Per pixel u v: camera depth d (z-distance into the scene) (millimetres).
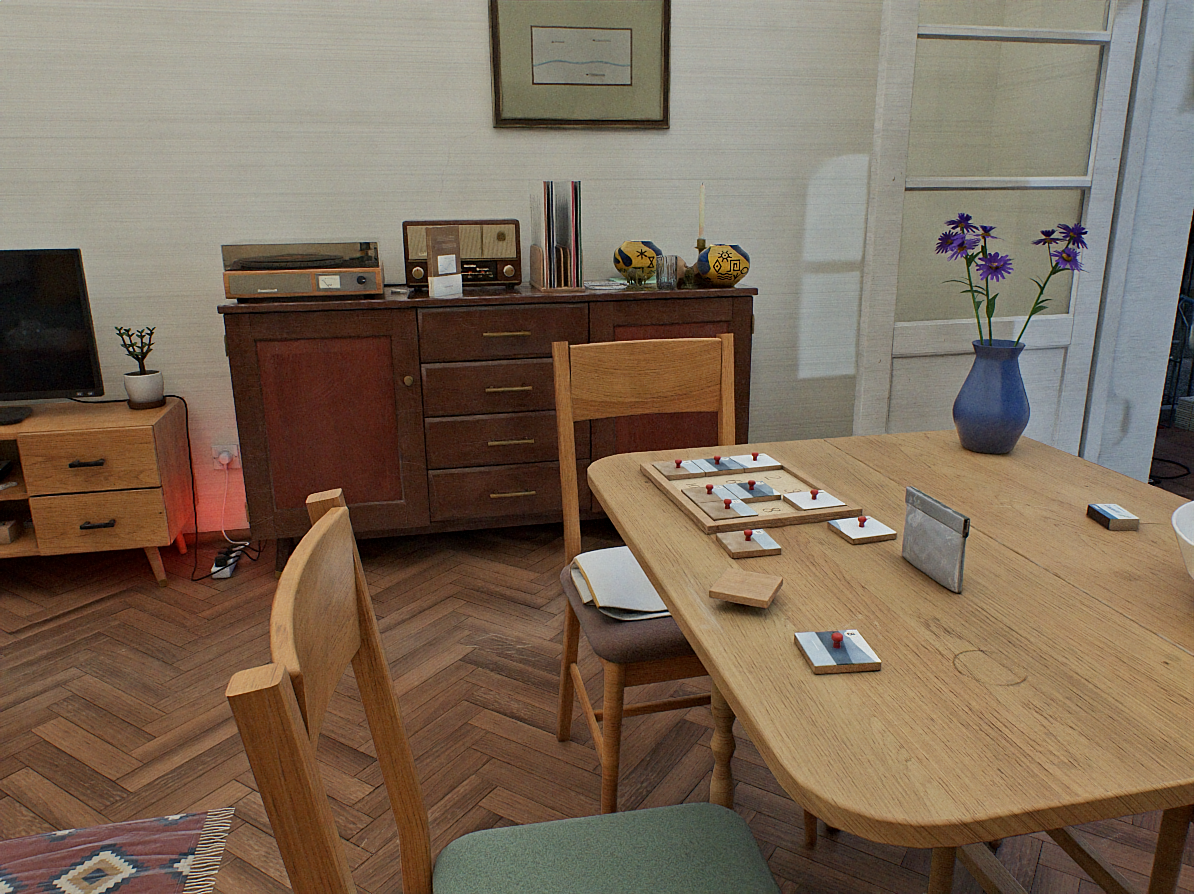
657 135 3048
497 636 2407
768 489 1207
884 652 808
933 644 821
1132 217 2923
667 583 955
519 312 2667
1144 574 964
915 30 2545
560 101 2933
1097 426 3114
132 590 2708
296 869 556
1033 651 806
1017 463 1357
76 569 2864
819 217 3251
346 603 841
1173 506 1168
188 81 2705
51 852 1620
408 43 2807
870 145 3220
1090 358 2997
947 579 927
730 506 1144
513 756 1894
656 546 1055
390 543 3055
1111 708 717
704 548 1047
